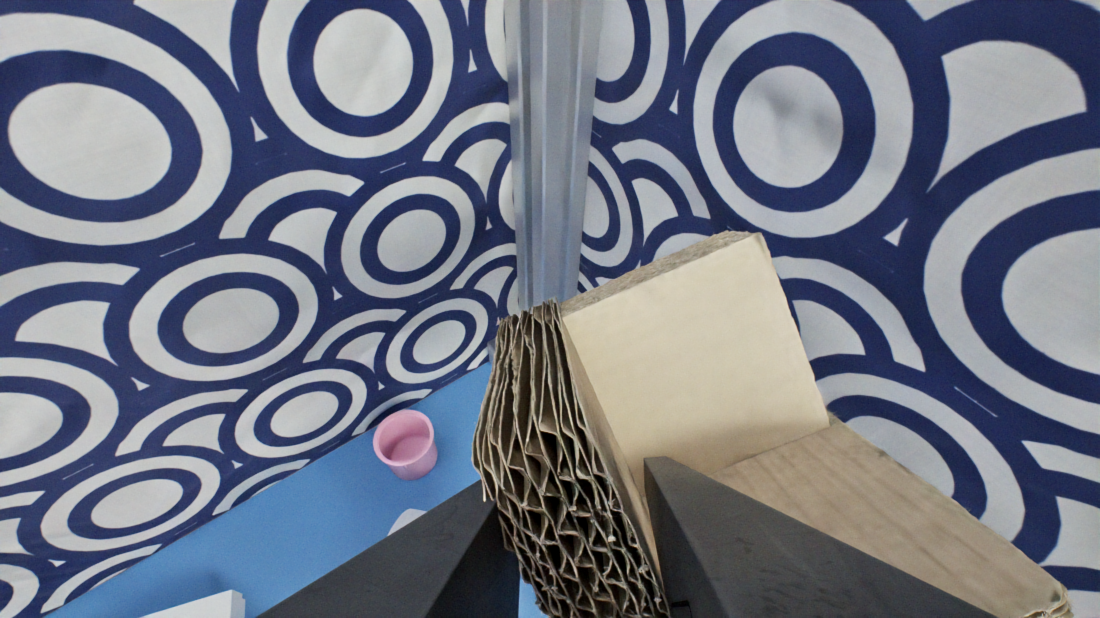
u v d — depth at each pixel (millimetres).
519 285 458
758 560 56
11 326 239
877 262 211
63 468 306
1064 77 142
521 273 440
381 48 257
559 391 104
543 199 346
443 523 81
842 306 235
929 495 127
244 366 337
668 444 173
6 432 271
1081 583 203
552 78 283
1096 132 142
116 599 385
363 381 421
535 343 150
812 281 243
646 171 304
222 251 277
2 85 186
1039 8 140
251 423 376
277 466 427
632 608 97
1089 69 137
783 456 167
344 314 360
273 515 424
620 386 170
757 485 159
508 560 96
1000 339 186
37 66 188
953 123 168
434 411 484
